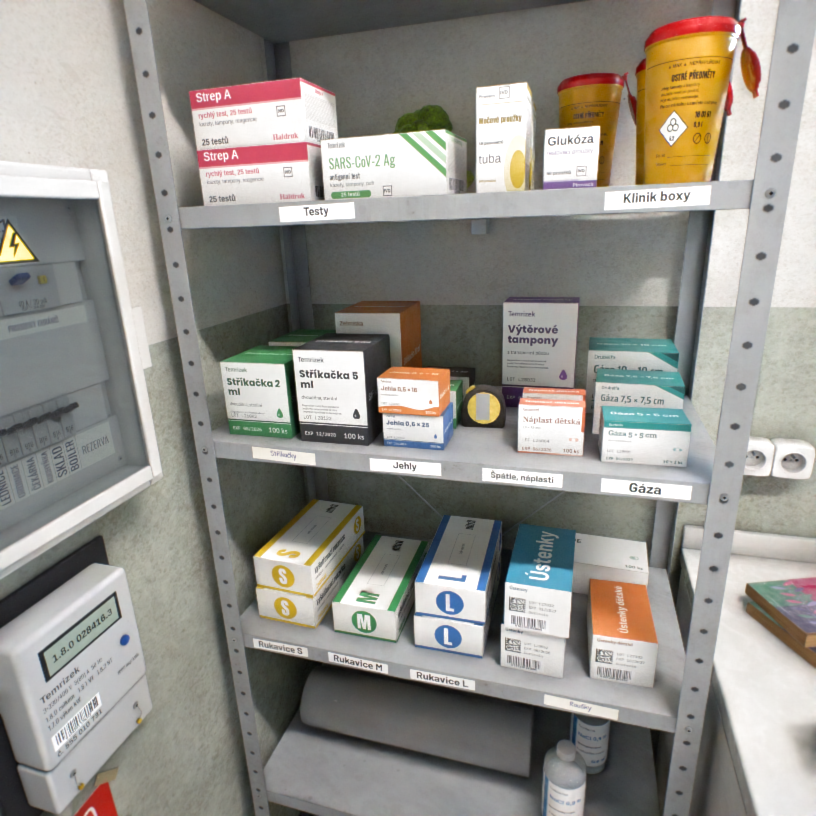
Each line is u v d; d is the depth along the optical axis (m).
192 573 1.021
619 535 1.234
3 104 0.646
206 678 1.080
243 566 1.181
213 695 1.105
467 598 0.940
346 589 1.052
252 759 1.143
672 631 1.011
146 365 0.737
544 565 0.925
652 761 1.198
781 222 0.612
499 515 1.302
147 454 0.751
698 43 0.620
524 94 0.690
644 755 1.211
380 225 1.175
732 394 0.679
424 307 1.202
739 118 0.948
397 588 1.049
